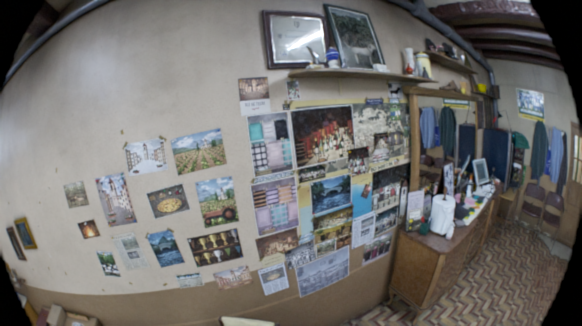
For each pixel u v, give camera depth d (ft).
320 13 3.396
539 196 4.884
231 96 3.212
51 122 1.932
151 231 3.124
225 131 3.296
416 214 4.947
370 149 4.413
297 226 4.121
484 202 5.188
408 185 5.166
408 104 4.640
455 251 4.122
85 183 2.498
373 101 4.207
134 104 2.655
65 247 2.355
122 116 2.612
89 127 2.381
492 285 4.451
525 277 3.366
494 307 3.458
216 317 3.909
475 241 5.397
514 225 6.750
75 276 2.477
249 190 3.635
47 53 1.388
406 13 4.167
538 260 3.362
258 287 4.113
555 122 3.081
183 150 3.108
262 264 4.022
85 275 2.607
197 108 3.060
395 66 4.285
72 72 1.950
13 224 1.299
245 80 3.232
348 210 4.511
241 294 4.004
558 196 3.183
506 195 6.109
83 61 2.014
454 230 4.452
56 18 1.104
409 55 4.053
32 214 1.822
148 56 2.557
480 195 5.699
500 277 4.511
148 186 2.992
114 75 2.389
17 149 1.391
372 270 5.381
